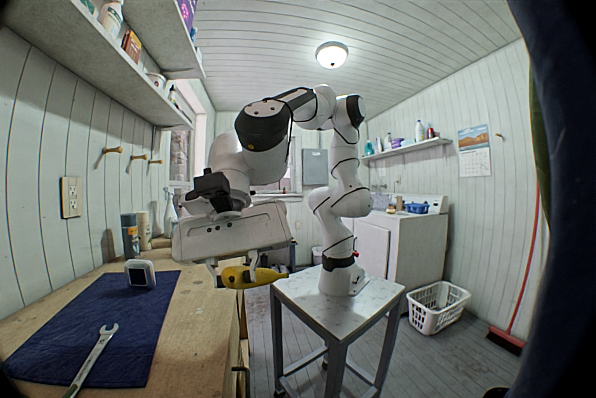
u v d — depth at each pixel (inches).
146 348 7.86
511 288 31.98
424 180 68.94
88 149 16.47
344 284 22.87
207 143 78.75
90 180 17.03
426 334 39.79
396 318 22.41
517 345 22.33
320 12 34.47
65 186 13.05
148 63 27.24
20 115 7.53
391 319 23.06
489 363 23.77
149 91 19.96
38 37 6.53
